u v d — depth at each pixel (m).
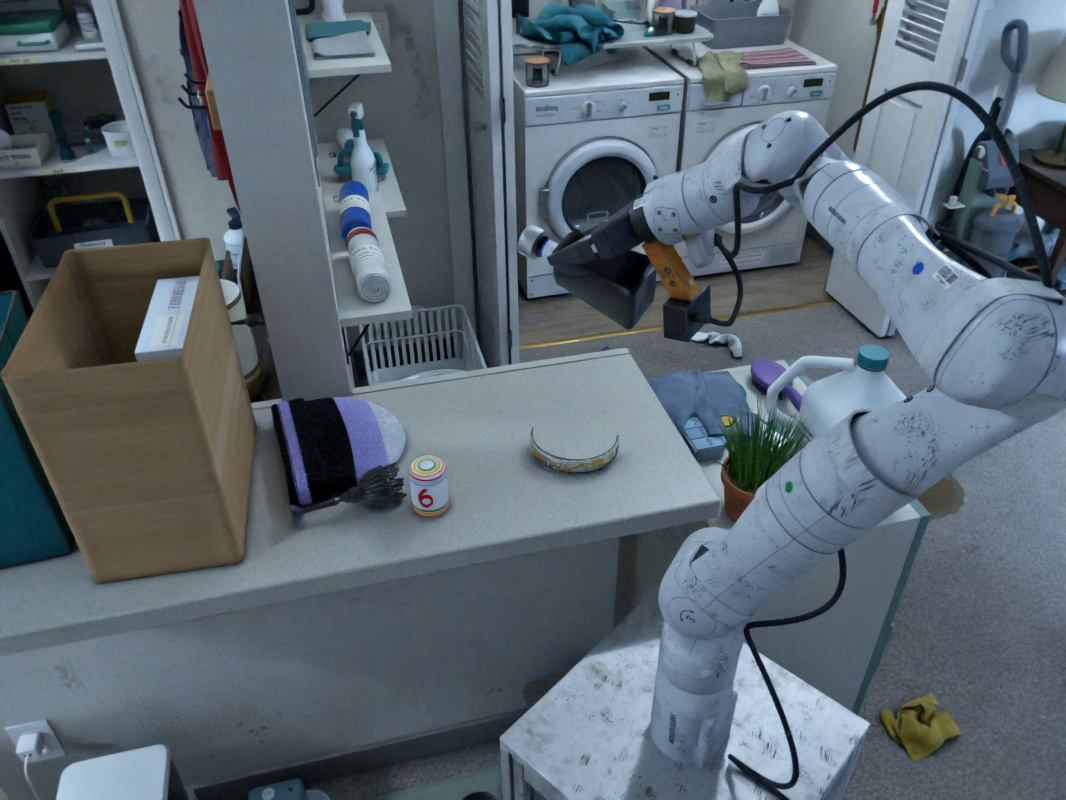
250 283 1.934
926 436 0.704
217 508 1.091
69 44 2.684
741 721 1.127
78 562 1.158
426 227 2.888
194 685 1.617
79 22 2.752
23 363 0.993
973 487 2.623
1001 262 0.666
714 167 0.896
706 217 0.919
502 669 1.824
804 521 0.766
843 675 1.582
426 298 3.043
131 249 1.189
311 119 1.461
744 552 0.828
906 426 0.716
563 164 3.189
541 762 1.082
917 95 2.854
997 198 3.073
